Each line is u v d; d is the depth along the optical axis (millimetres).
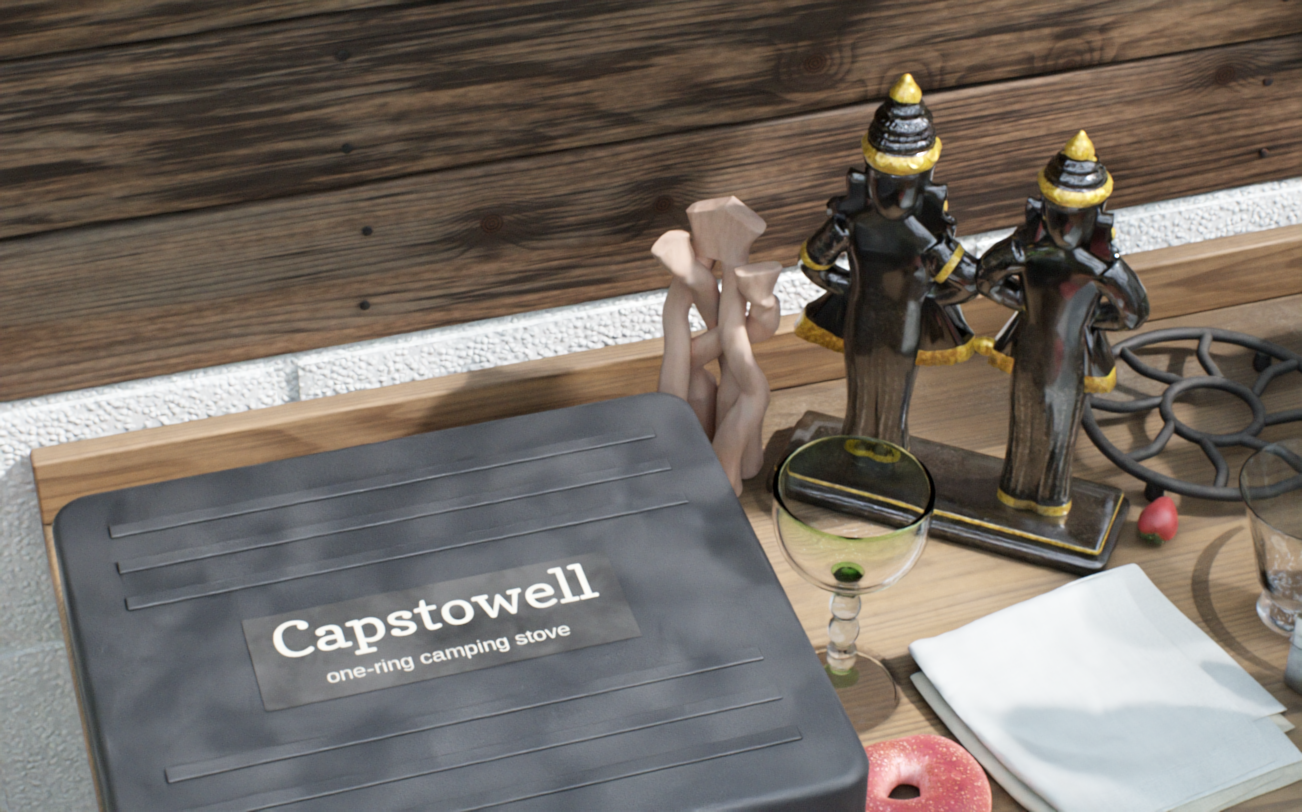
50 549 1682
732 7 1640
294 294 1674
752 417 1681
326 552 1505
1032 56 1729
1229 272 1862
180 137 1583
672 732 1401
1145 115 1786
